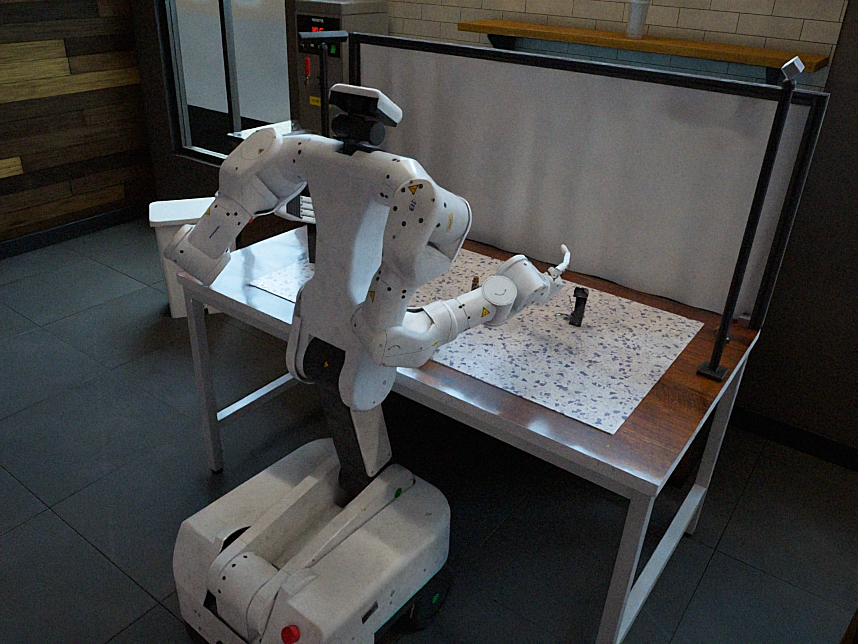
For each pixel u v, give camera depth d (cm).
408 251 125.7
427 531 171.4
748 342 181.5
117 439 257.4
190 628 177.3
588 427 146.4
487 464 252.7
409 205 126.5
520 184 219.3
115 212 446.0
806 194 232.2
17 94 376.0
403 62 229.1
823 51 213.5
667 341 179.8
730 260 188.6
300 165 145.9
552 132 205.8
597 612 196.7
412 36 301.6
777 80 224.1
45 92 387.9
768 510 235.7
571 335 180.9
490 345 174.8
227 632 161.0
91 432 260.4
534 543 219.4
